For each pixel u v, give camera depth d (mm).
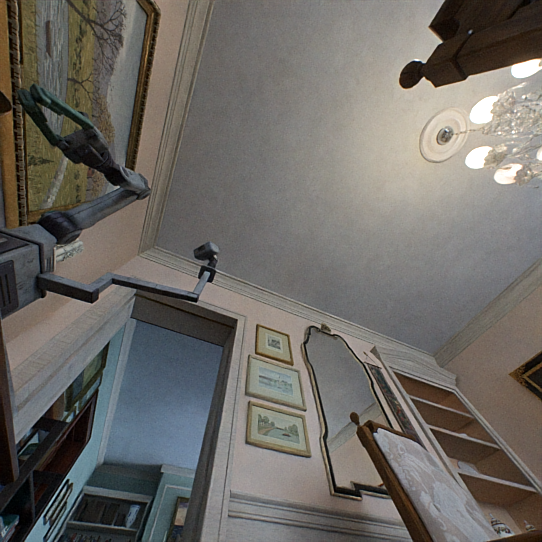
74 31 730
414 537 591
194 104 1615
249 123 1674
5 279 443
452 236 2115
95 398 2397
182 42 1355
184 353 2787
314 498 996
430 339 2734
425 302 2471
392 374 2125
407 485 685
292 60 1510
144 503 3858
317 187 1892
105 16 812
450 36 350
